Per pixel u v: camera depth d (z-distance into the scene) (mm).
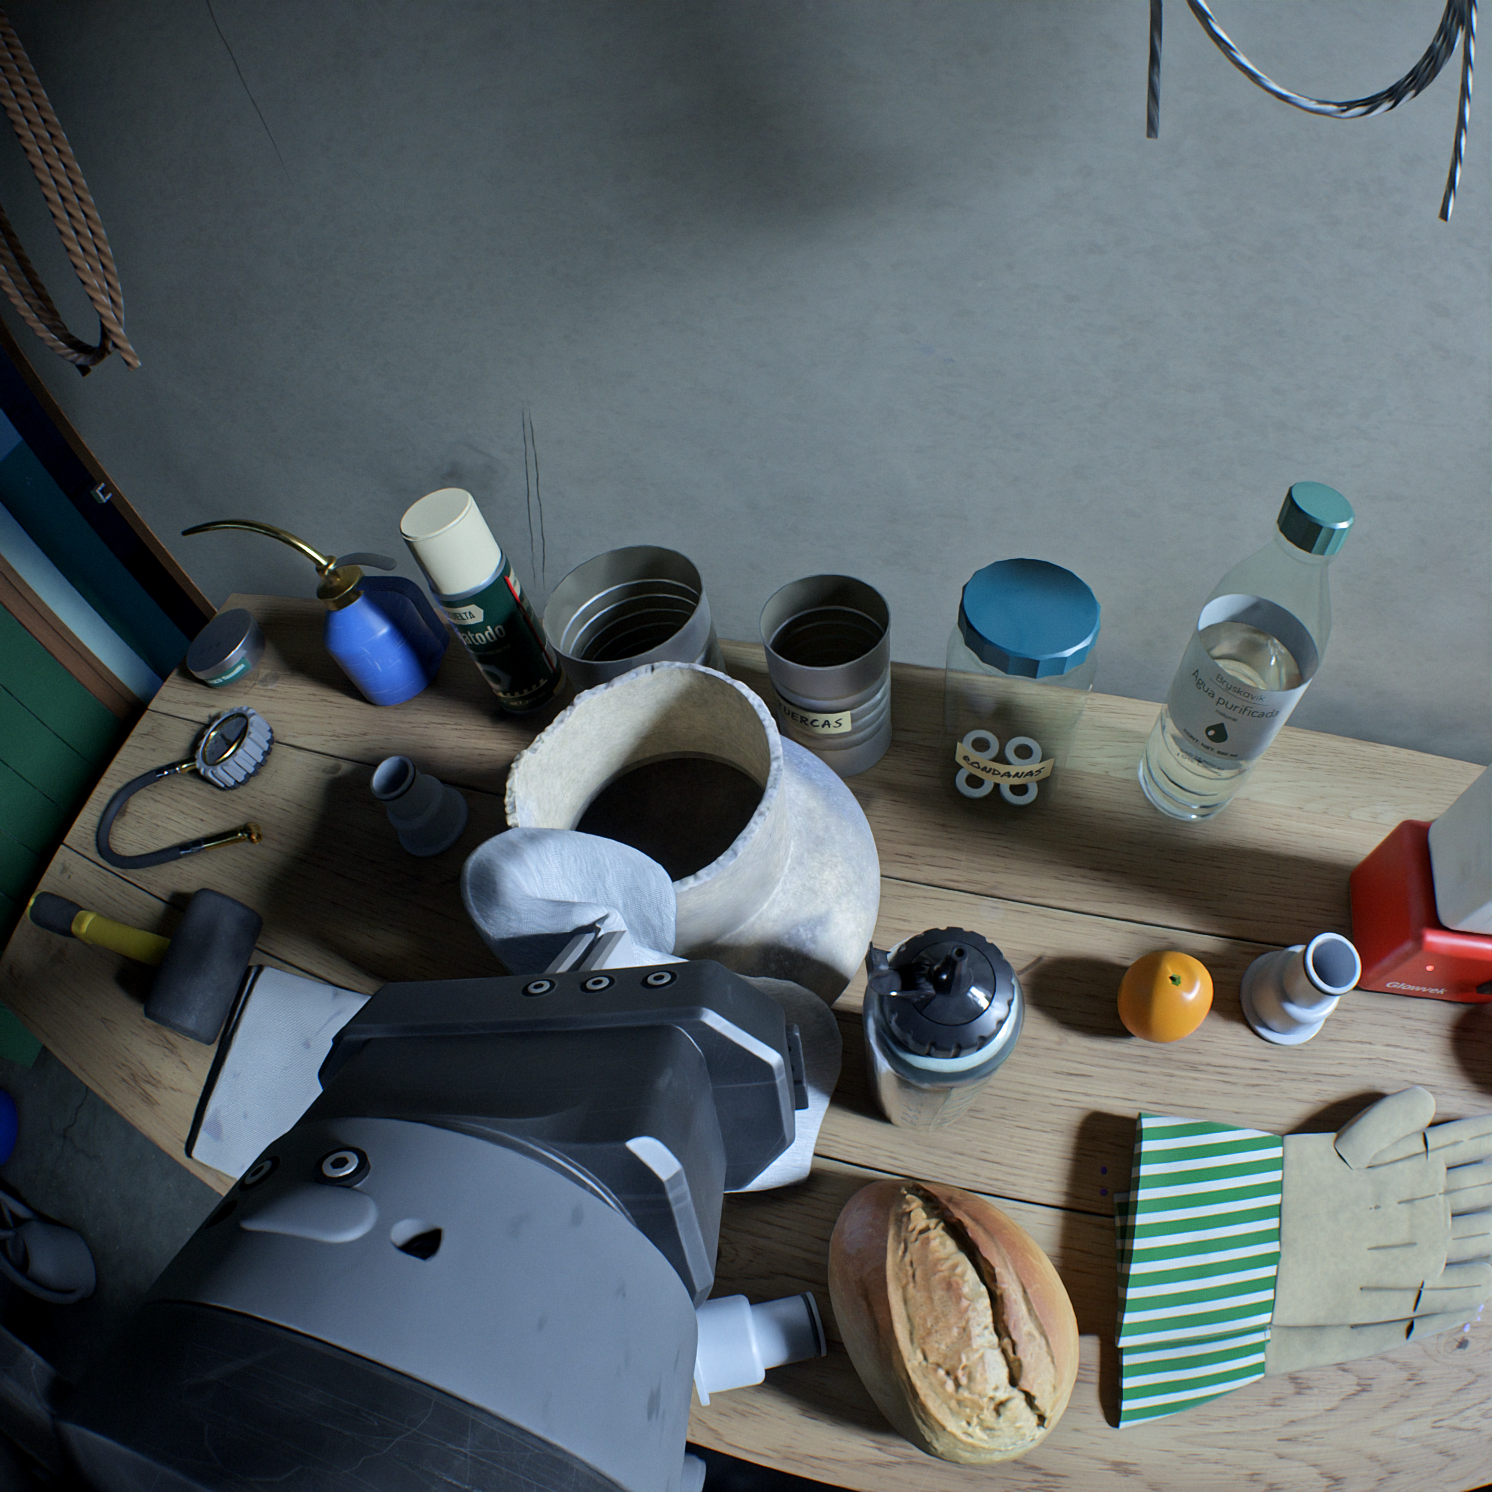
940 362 375
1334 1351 252
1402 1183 276
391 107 309
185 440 597
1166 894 417
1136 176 259
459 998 177
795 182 313
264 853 539
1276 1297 265
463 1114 133
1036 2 209
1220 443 354
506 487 553
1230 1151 311
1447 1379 217
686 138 306
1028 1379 237
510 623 505
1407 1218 265
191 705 658
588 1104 134
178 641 1683
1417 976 323
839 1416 294
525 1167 103
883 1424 288
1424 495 320
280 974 473
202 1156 402
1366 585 383
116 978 493
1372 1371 239
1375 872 359
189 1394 52
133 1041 460
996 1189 346
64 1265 992
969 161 281
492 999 175
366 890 506
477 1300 79
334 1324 67
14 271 364
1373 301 255
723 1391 308
